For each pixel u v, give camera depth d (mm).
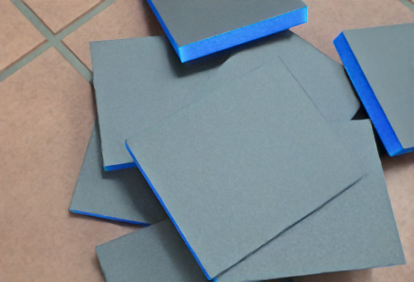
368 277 334
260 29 335
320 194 290
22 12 404
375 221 302
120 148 325
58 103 374
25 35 394
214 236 273
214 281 287
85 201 334
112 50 349
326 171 295
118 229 341
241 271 281
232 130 297
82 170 341
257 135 298
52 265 331
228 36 329
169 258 311
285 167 293
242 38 334
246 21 332
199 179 283
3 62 385
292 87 312
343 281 332
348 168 298
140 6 407
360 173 297
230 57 344
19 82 379
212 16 343
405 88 340
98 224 341
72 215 343
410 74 348
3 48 390
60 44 395
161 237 314
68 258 333
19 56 387
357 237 297
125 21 402
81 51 391
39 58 387
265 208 283
